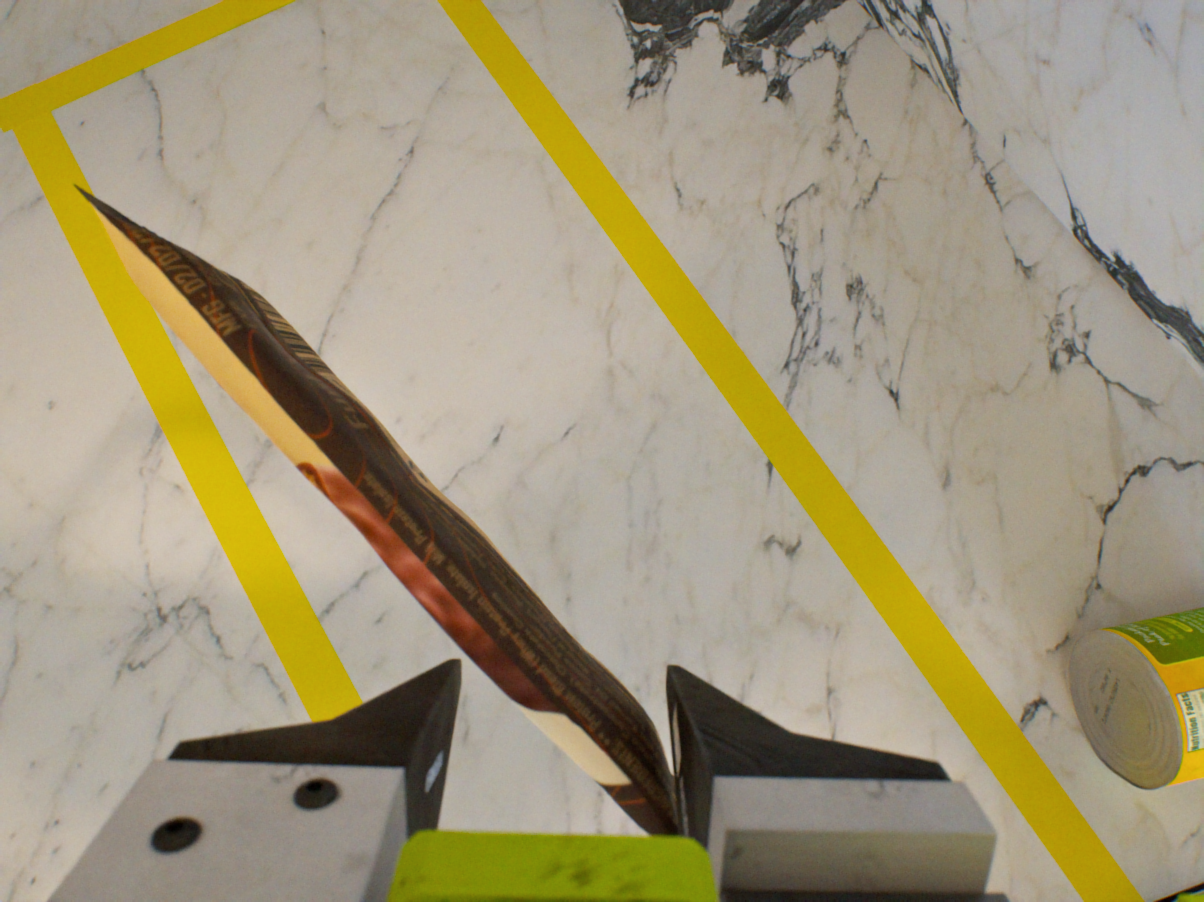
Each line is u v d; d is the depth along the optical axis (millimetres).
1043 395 502
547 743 431
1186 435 496
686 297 515
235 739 135
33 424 476
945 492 480
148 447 474
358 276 513
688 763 150
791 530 470
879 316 515
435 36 573
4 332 494
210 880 103
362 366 494
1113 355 512
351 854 108
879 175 548
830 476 481
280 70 560
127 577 451
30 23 568
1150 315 519
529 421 486
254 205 527
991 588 463
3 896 400
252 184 531
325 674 438
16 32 565
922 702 443
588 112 557
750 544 467
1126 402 502
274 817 114
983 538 472
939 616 458
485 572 178
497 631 167
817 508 475
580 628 450
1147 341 516
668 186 540
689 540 467
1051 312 520
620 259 522
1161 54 432
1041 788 430
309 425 169
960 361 507
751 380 498
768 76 571
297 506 466
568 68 568
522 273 517
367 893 103
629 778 166
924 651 451
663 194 538
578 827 418
